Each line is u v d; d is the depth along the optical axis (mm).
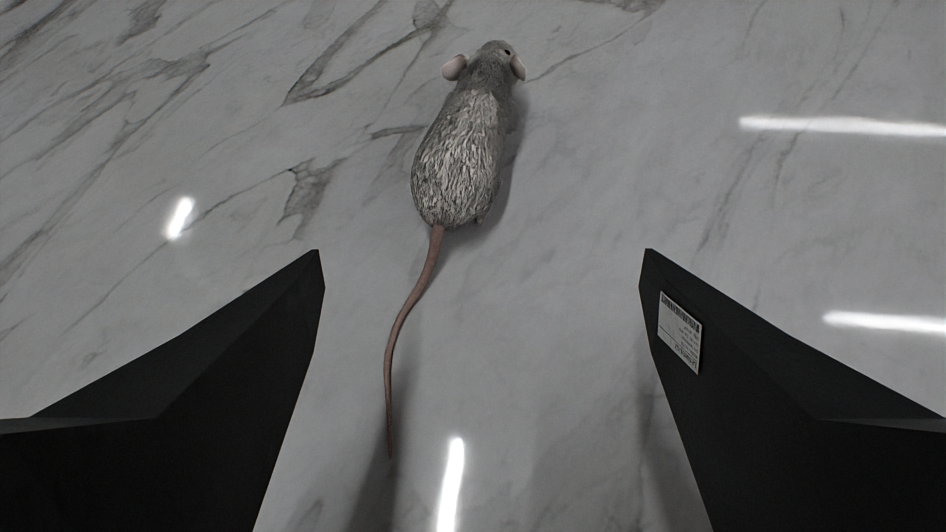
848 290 188
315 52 263
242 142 238
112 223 221
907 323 181
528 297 194
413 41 262
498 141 197
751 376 85
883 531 62
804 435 74
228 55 266
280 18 277
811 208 204
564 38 257
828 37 247
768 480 83
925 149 214
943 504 55
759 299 188
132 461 70
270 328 102
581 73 245
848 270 191
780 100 231
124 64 268
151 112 250
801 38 247
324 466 171
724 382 92
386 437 174
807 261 194
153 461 74
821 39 246
